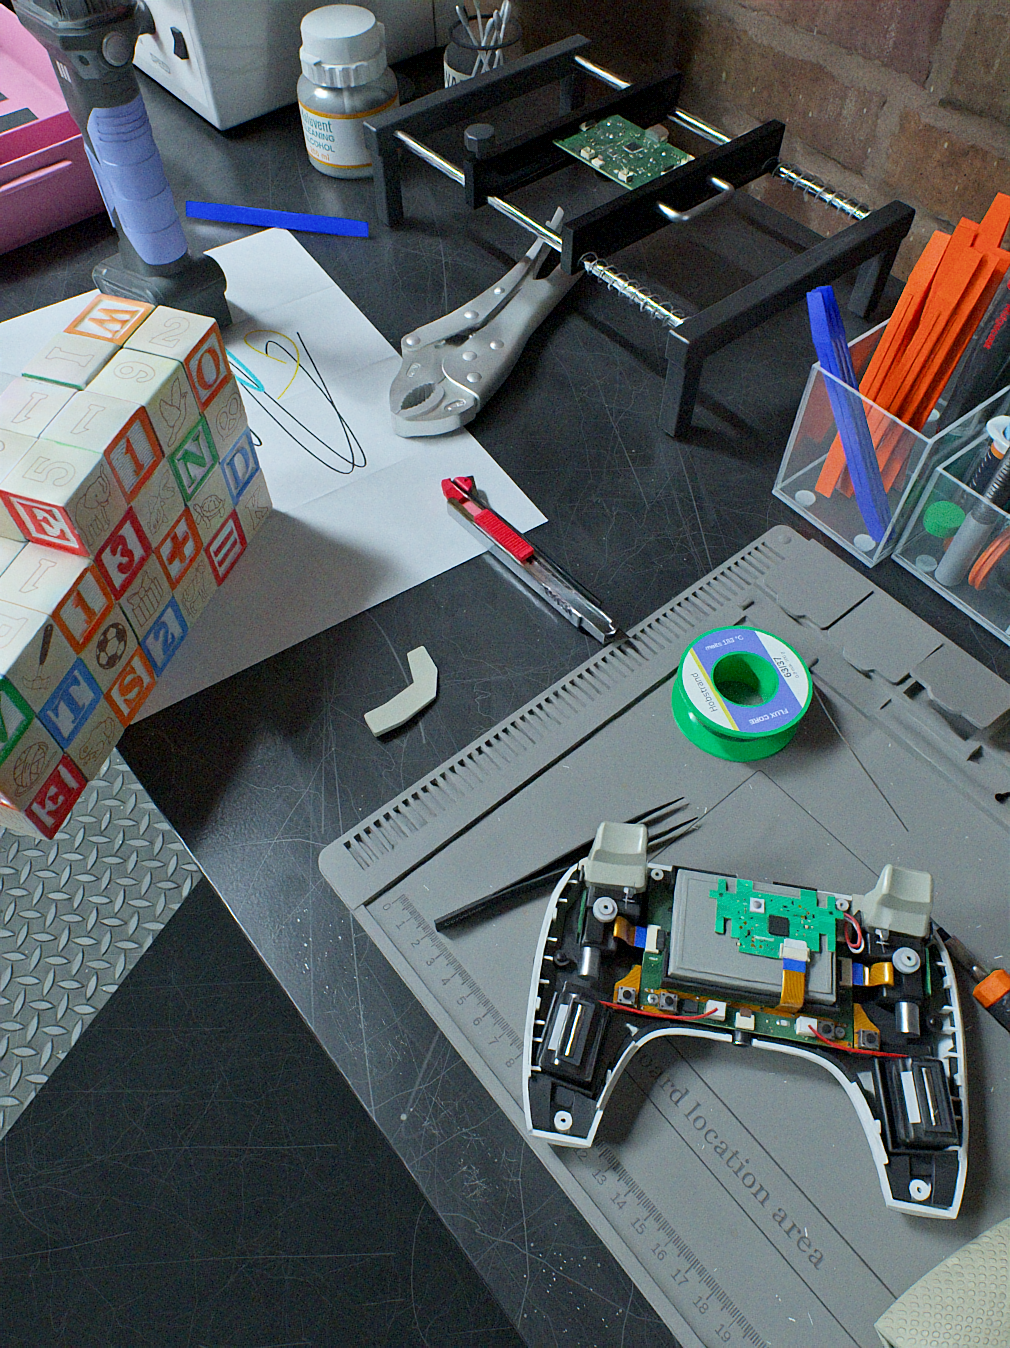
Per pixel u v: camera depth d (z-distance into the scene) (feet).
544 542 1.688
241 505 1.623
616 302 2.063
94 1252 3.201
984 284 1.414
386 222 2.212
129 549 1.363
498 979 1.258
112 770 4.211
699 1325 1.048
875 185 2.482
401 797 1.397
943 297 1.451
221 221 2.250
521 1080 1.189
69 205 2.201
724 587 1.618
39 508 1.225
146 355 1.361
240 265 2.148
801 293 1.761
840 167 2.536
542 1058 1.121
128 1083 3.493
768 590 1.586
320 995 1.259
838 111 2.453
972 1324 0.978
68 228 2.241
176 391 1.363
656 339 1.993
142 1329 3.082
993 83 2.127
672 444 1.821
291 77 2.455
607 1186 1.123
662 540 1.688
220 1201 3.280
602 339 1.995
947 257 1.458
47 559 1.282
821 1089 1.179
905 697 1.468
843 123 2.460
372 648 1.566
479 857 1.352
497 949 1.280
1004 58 2.083
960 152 2.263
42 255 2.183
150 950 3.764
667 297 2.071
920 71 2.241
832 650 1.532
